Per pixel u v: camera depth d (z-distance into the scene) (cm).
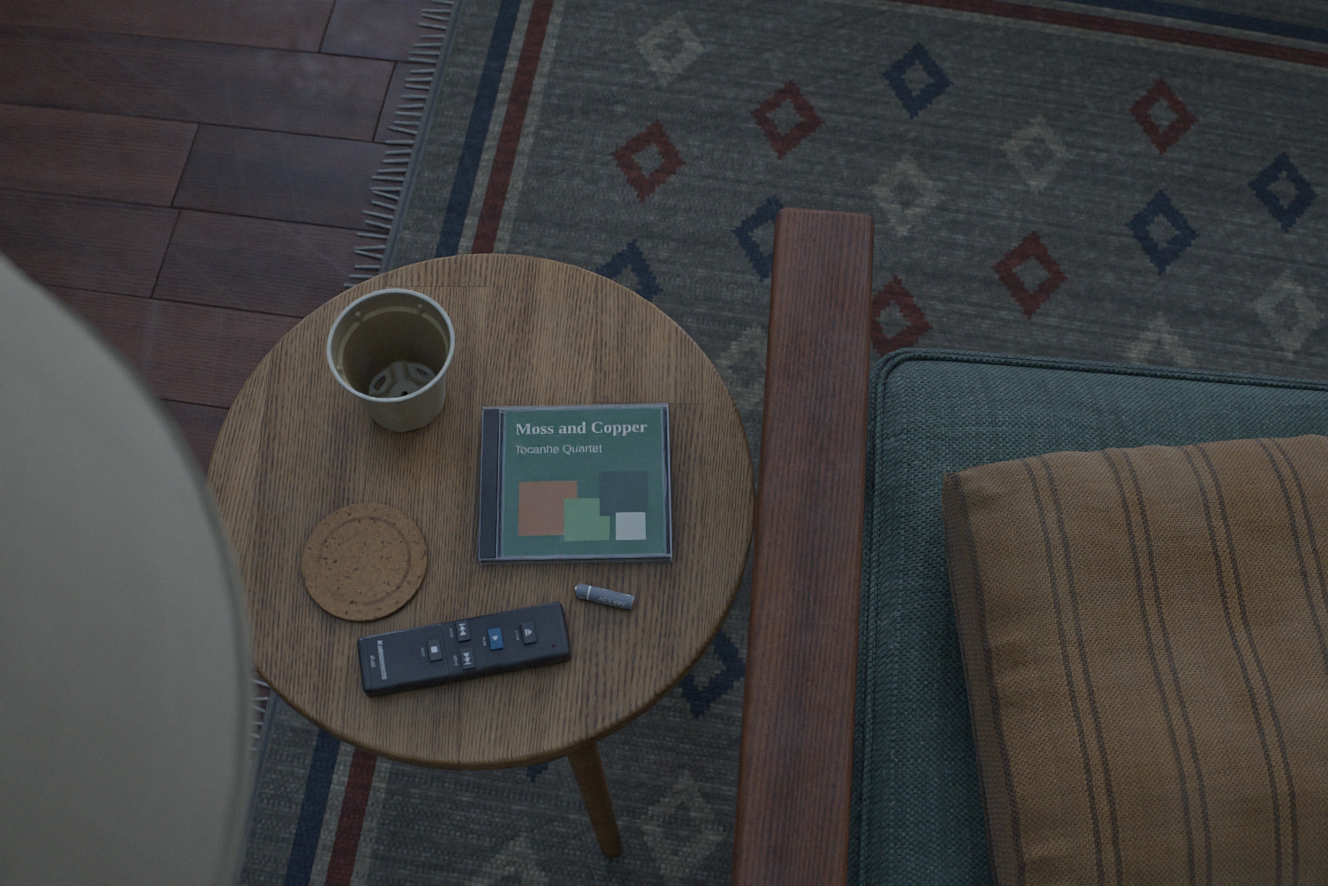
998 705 114.4
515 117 200.2
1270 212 195.4
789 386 117.4
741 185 196.1
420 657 115.0
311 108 201.4
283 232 193.6
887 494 133.4
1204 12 208.6
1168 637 113.8
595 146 198.4
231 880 41.6
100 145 199.2
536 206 194.7
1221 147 199.4
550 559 119.8
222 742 41.5
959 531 121.2
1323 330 188.4
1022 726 112.5
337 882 160.9
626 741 167.4
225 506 121.8
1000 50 205.3
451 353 117.8
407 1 208.7
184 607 40.6
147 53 205.3
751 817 105.6
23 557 32.6
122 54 205.3
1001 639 115.7
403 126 200.2
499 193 195.4
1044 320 188.6
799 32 206.1
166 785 38.3
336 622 118.0
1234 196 196.3
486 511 120.7
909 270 191.3
